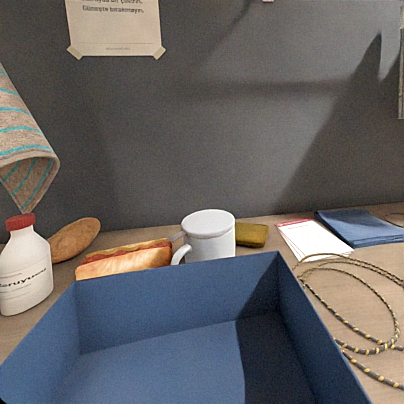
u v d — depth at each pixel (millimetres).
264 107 546
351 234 432
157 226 536
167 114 517
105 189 513
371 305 278
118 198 518
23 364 167
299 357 215
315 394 186
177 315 248
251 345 231
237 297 259
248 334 243
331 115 571
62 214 505
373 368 211
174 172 530
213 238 292
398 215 533
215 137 536
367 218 505
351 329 248
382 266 350
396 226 478
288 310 237
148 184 525
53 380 197
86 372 218
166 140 522
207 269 250
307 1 538
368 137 591
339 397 150
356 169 594
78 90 488
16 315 295
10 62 467
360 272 337
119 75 496
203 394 194
